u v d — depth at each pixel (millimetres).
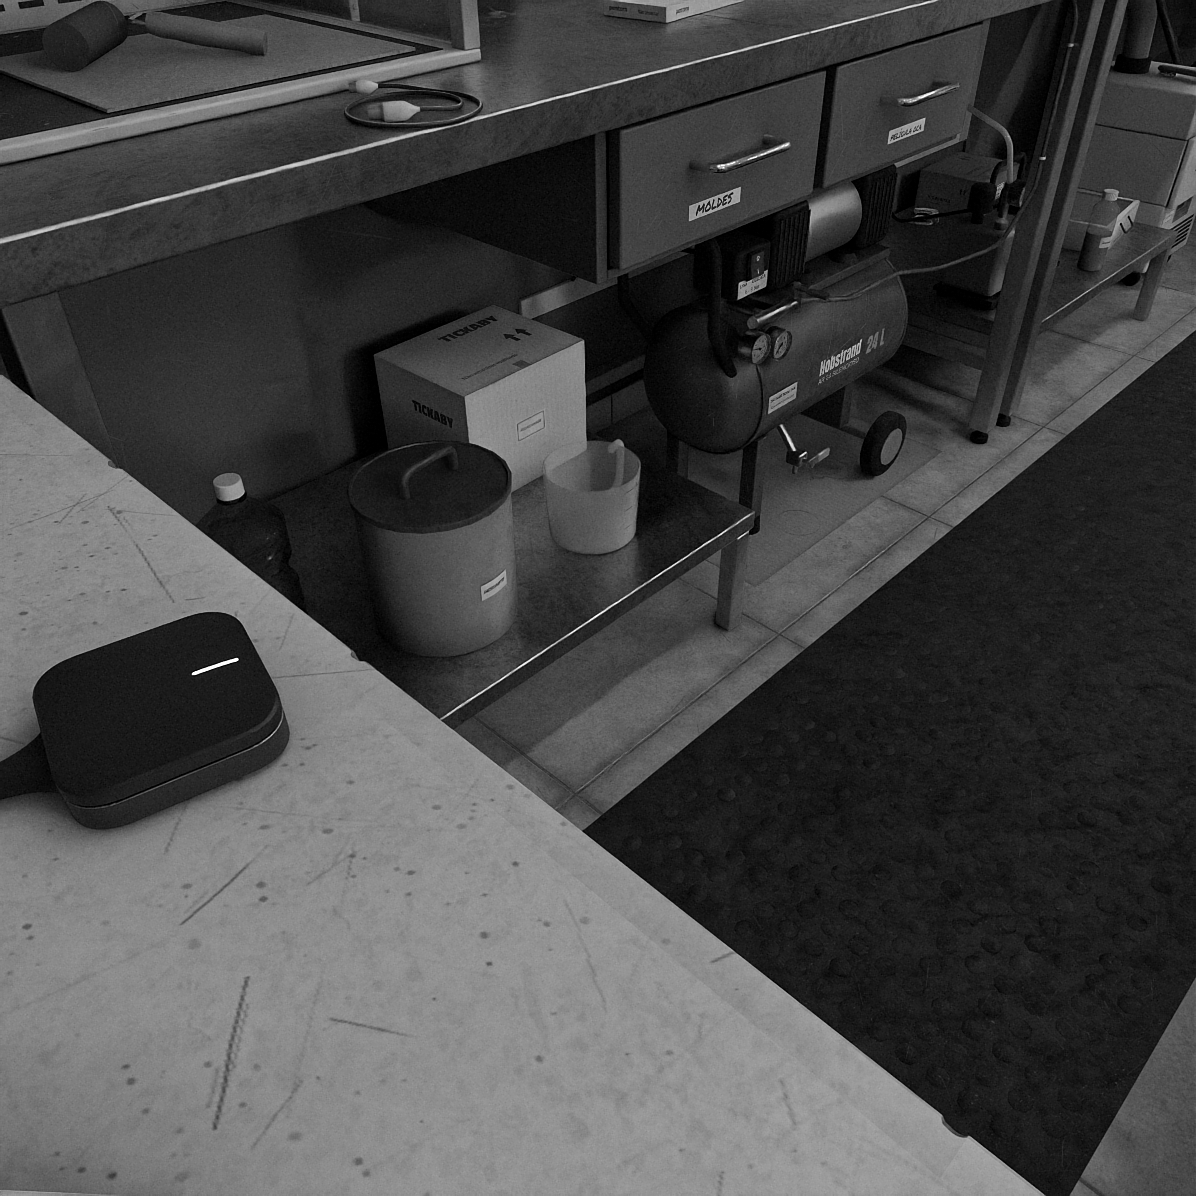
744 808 1348
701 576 1743
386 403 1553
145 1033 229
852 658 1573
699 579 1736
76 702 288
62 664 301
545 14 1168
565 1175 205
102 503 397
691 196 1059
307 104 861
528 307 1829
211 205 701
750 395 1618
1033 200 1775
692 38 1054
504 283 1778
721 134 1051
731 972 239
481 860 265
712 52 1001
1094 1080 1064
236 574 361
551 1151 209
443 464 1258
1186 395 2214
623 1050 225
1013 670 1548
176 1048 226
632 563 1425
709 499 1547
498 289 1774
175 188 690
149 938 248
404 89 898
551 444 1590
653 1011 232
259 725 281
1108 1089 1058
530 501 1549
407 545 1170
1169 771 1390
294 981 239
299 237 1463
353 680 318
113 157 748
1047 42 2817
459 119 810
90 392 727
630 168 978
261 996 236
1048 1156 1007
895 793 1365
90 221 650
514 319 1605
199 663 298
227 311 1433
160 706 285
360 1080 220
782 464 2018
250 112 843
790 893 1245
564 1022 230
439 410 1465
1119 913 1219
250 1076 221
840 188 1683
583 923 250
